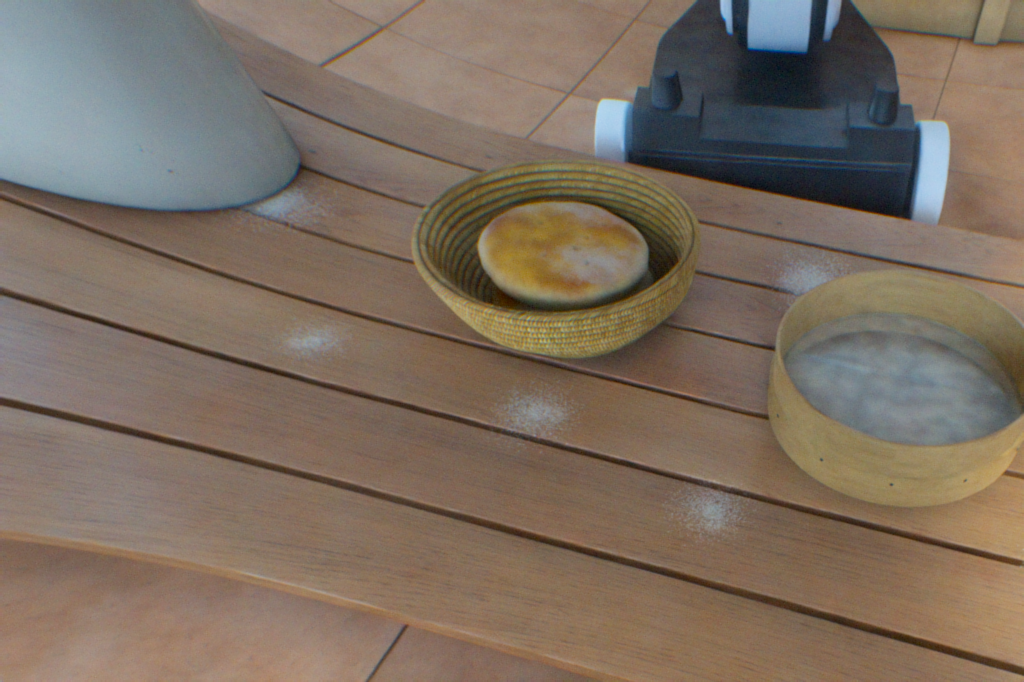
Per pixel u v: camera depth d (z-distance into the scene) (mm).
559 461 663
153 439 670
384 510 620
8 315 722
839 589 591
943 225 1315
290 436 665
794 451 665
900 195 1118
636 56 1666
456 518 635
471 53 1596
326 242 843
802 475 667
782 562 605
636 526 622
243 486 628
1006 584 602
